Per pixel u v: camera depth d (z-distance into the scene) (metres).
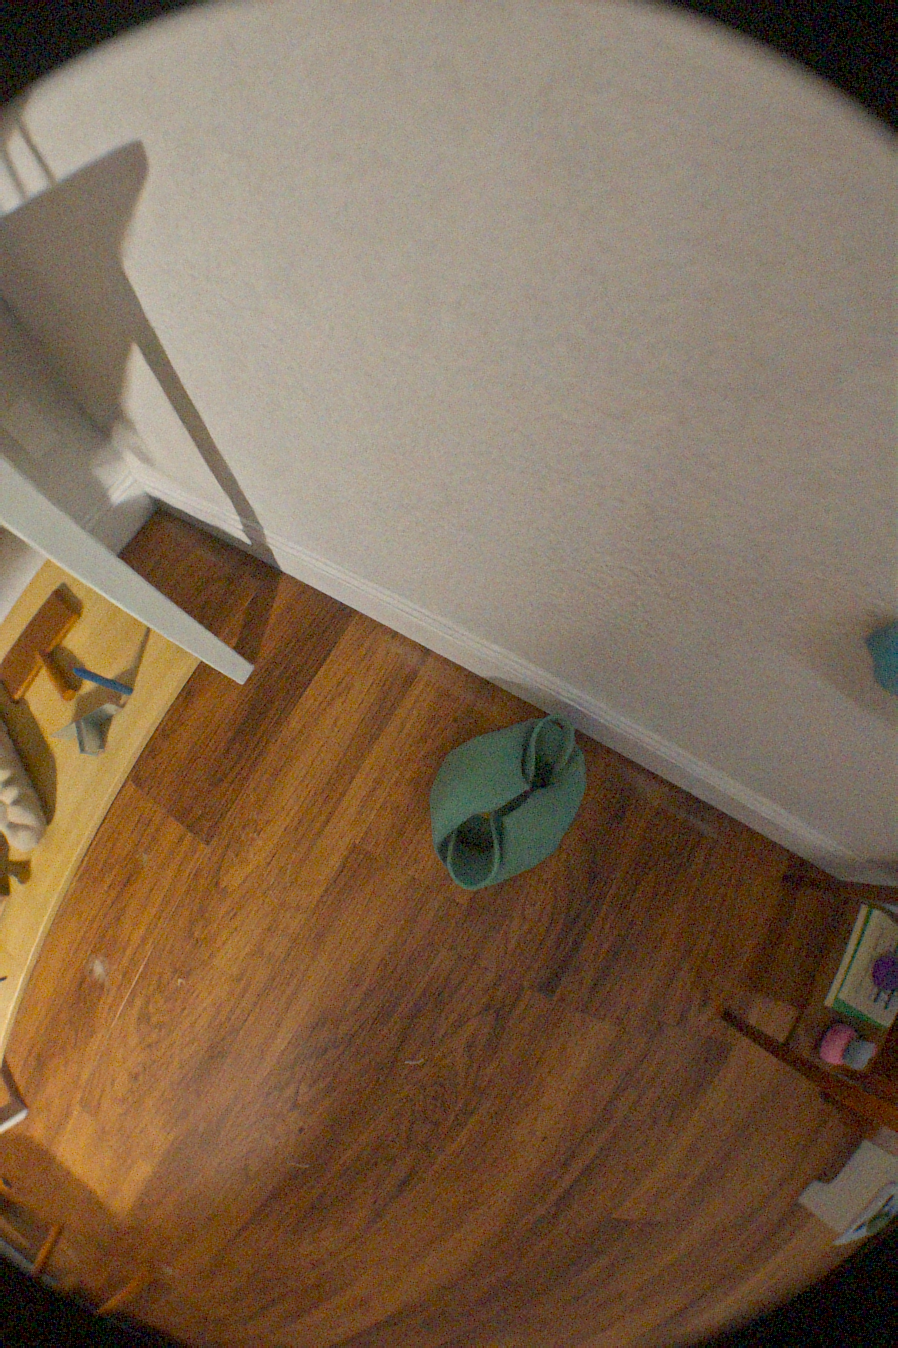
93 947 0.548
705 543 0.243
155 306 0.261
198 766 0.661
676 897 0.604
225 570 0.781
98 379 0.427
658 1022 0.534
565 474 0.263
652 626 0.358
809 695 0.295
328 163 0.120
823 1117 0.410
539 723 0.550
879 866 0.468
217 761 0.665
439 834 0.527
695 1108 0.469
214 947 0.569
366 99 0.082
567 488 0.273
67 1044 0.475
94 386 0.452
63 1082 0.441
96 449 0.621
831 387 0.115
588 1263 0.334
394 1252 0.365
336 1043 0.527
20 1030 0.465
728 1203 0.359
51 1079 0.438
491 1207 0.413
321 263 0.185
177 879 0.600
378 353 0.240
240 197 0.147
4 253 0.199
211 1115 0.463
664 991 0.552
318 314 0.225
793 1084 0.459
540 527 0.327
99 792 0.481
